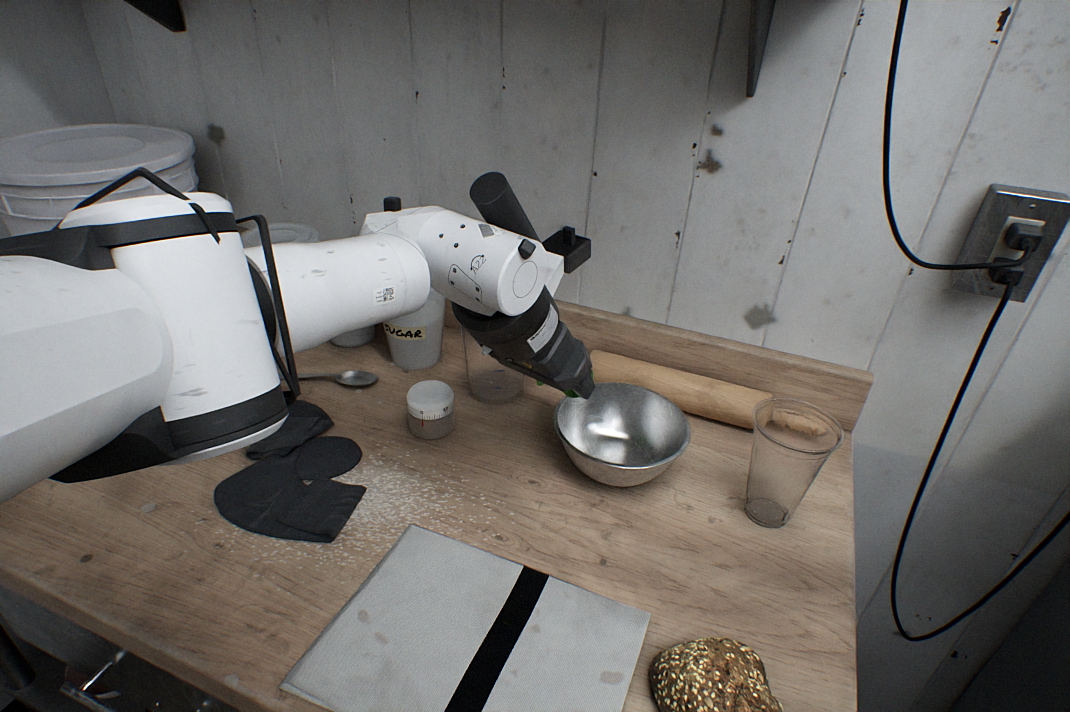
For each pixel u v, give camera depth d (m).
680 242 0.881
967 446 0.862
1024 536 0.895
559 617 0.622
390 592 0.638
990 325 0.691
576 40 0.800
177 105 1.115
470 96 0.893
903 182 0.736
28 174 0.841
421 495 0.756
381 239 0.451
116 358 0.255
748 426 0.869
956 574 0.969
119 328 0.261
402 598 0.633
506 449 0.831
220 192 1.180
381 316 0.450
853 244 0.791
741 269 0.863
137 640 0.594
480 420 0.880
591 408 0.853
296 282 0.383
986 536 0.918
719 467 0.818
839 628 0.628
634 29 0.767
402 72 0.915
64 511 0.714
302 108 1.014
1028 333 0.764
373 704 0.544
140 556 0.667
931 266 0.690
